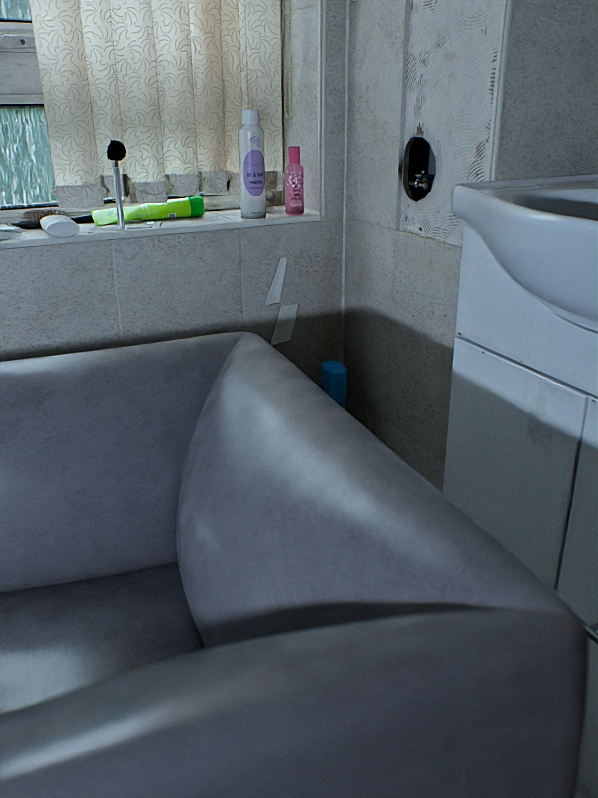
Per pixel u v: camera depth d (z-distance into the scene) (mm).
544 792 487
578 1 1115
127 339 1484
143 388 916
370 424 1669
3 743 382
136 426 891
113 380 912
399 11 1297
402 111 1348
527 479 1030
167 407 913
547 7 1095
